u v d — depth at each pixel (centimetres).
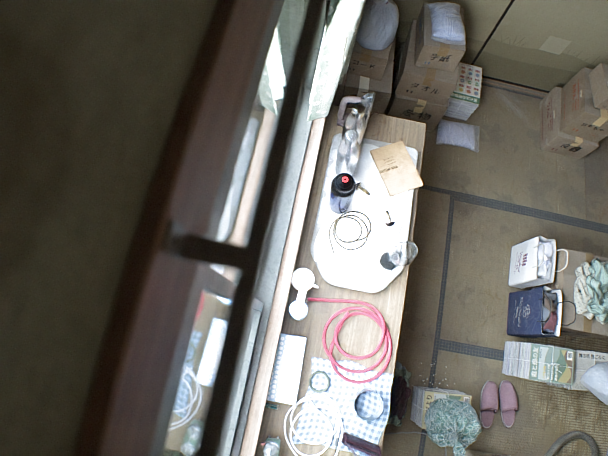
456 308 211.7
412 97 213.2
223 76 26.3
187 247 24.7
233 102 30.2
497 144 239.6
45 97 12.1
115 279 19.6
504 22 205.0
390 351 133.9
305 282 140.7
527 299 193.6
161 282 22.6
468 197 229.5
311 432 127.3
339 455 125.5
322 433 127.3
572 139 219.7
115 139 17.0
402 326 208.9
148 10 17.2
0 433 12.4
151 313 21.9
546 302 180.3
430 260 218.9
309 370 133.0
